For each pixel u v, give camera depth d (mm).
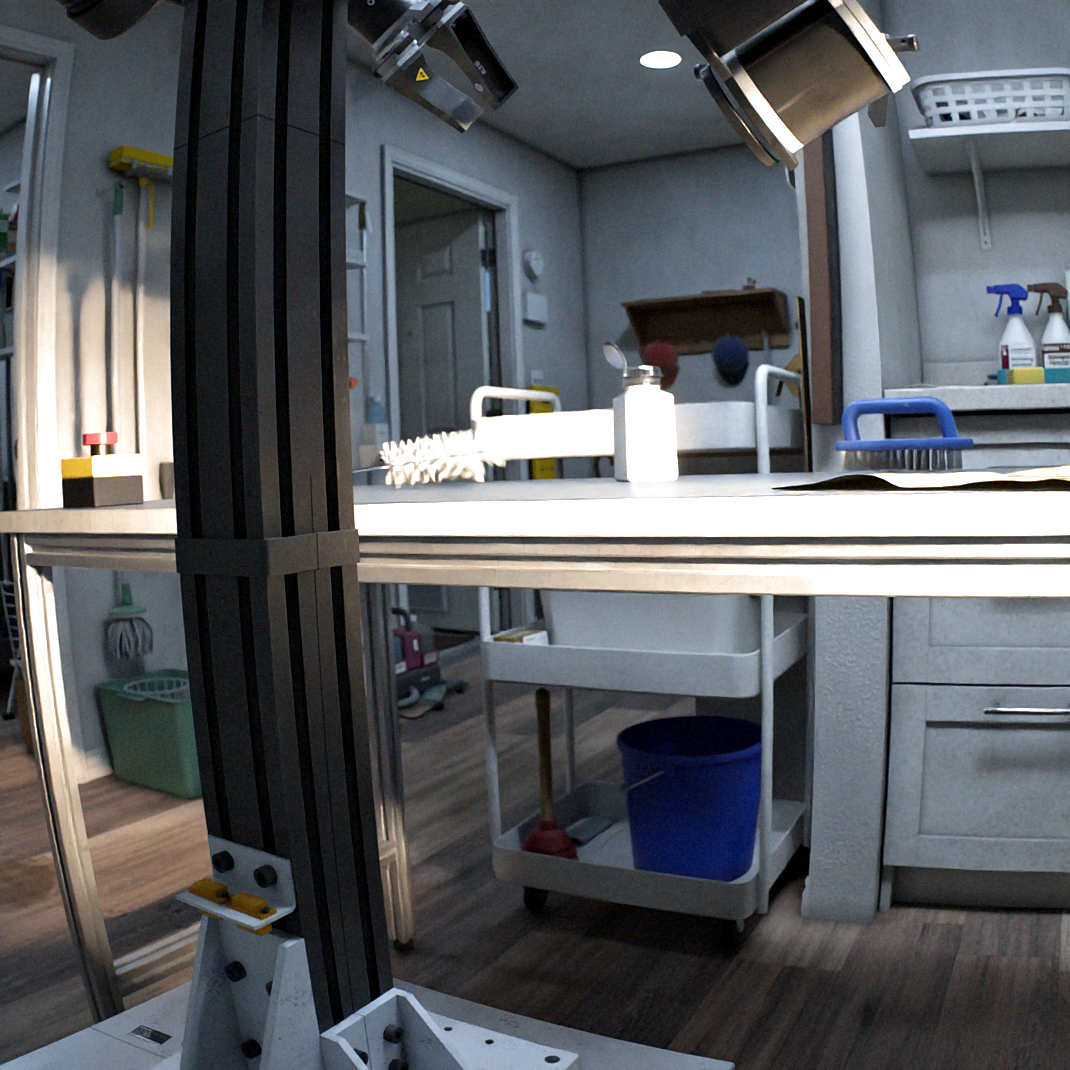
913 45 596
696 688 1458
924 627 1510
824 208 1464
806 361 1582
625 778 1658
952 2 1894
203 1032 421
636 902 1530
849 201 1490
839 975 1375
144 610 2522
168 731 2344
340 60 441
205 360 419
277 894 419
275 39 402
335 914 436
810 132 414
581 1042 532
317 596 434
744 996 1348
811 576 557
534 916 1689
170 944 1137
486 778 2525
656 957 1504
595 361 5234
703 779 1549
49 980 1343
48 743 982
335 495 448
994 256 1925
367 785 461
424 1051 458
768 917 1617
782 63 393
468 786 2463
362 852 457
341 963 437
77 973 1384
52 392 2387
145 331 2693
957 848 1492
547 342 4862
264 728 415
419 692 3460
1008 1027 1125
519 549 654
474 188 4249
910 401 1051
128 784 2448
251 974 431
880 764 1527
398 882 1540
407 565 705
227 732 428
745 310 4790
